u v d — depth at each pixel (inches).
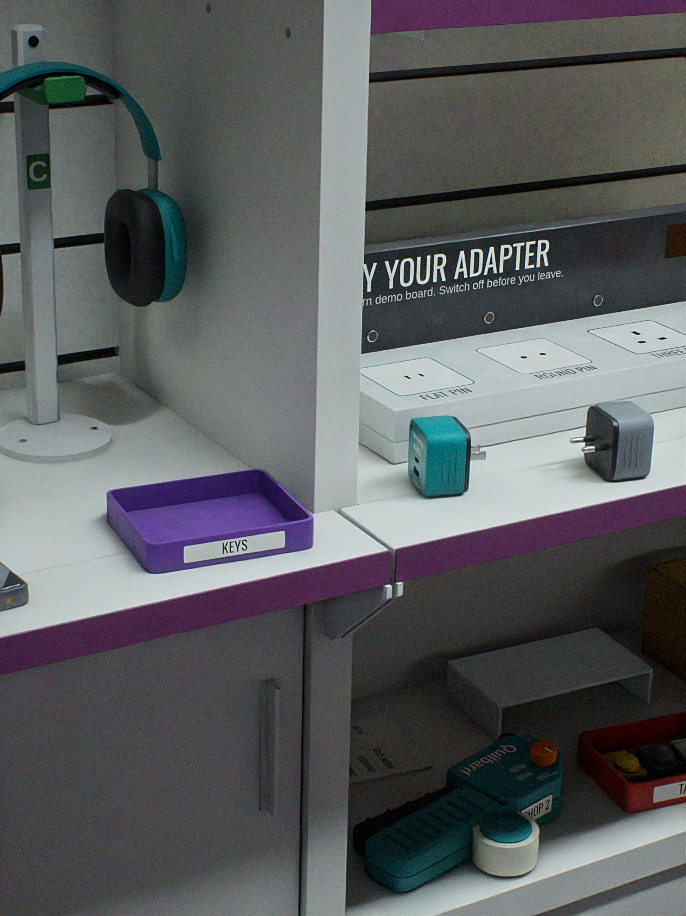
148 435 56.92
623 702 72.89
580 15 55.77
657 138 70.73
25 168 53.36
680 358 59.58
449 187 66.64
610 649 73.66
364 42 47.38
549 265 61.96
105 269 60.85
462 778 64.34
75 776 50.95
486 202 67.69
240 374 54.25
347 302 49.81
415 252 59.04
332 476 51.52
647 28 68.72
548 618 76.41
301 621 53.10
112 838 52.31
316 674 53.64
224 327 54.66
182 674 51.61
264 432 53.50
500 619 75.07
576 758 68.85
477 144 66.63
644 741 69.54
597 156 69.56
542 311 62.48
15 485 53.00
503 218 68.33
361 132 48.24
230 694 52.70
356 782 66.81
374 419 55.59
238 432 55.04
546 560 75.25
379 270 58.57
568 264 62.36
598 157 69.60
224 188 53.09
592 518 52.72
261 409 53.42
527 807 63.47
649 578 75.28
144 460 55.00
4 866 50.77
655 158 71.01
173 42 54.41
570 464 55.47
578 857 62.82
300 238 49.58
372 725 70.60
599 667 72.23
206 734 52.75
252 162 51.28
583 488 53.74
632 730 69.12
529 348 60.19
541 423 57.45
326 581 48.64
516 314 61.96
